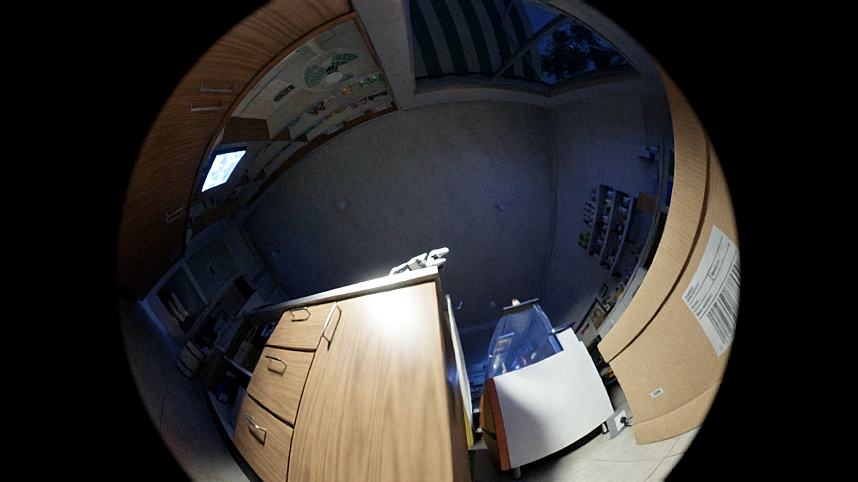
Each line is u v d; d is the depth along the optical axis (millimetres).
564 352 712
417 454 159
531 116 1422
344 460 141
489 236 2795
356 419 224
